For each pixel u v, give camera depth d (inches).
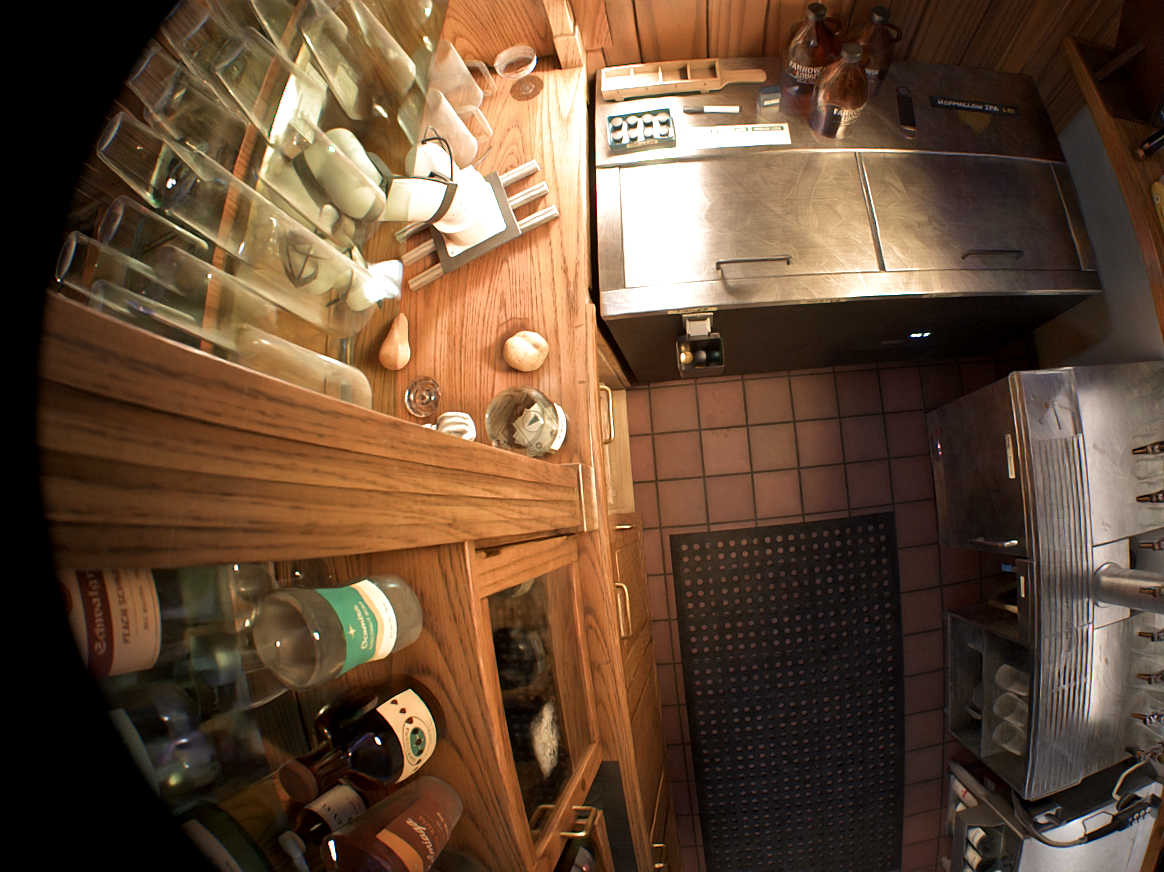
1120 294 61.02
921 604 79.45
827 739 76.62
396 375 45.35
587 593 43.00
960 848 54.08
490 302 46.18
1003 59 52.76
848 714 77.17
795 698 77.25
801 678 77.68
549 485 32.07
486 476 22.44
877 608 79.43
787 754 75.98
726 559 80.13
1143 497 38.48
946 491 74.01
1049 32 46.64
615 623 42.97
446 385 45.22
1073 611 49.27
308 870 15.99
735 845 73.57
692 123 52.82
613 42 50.41
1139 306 57.47
